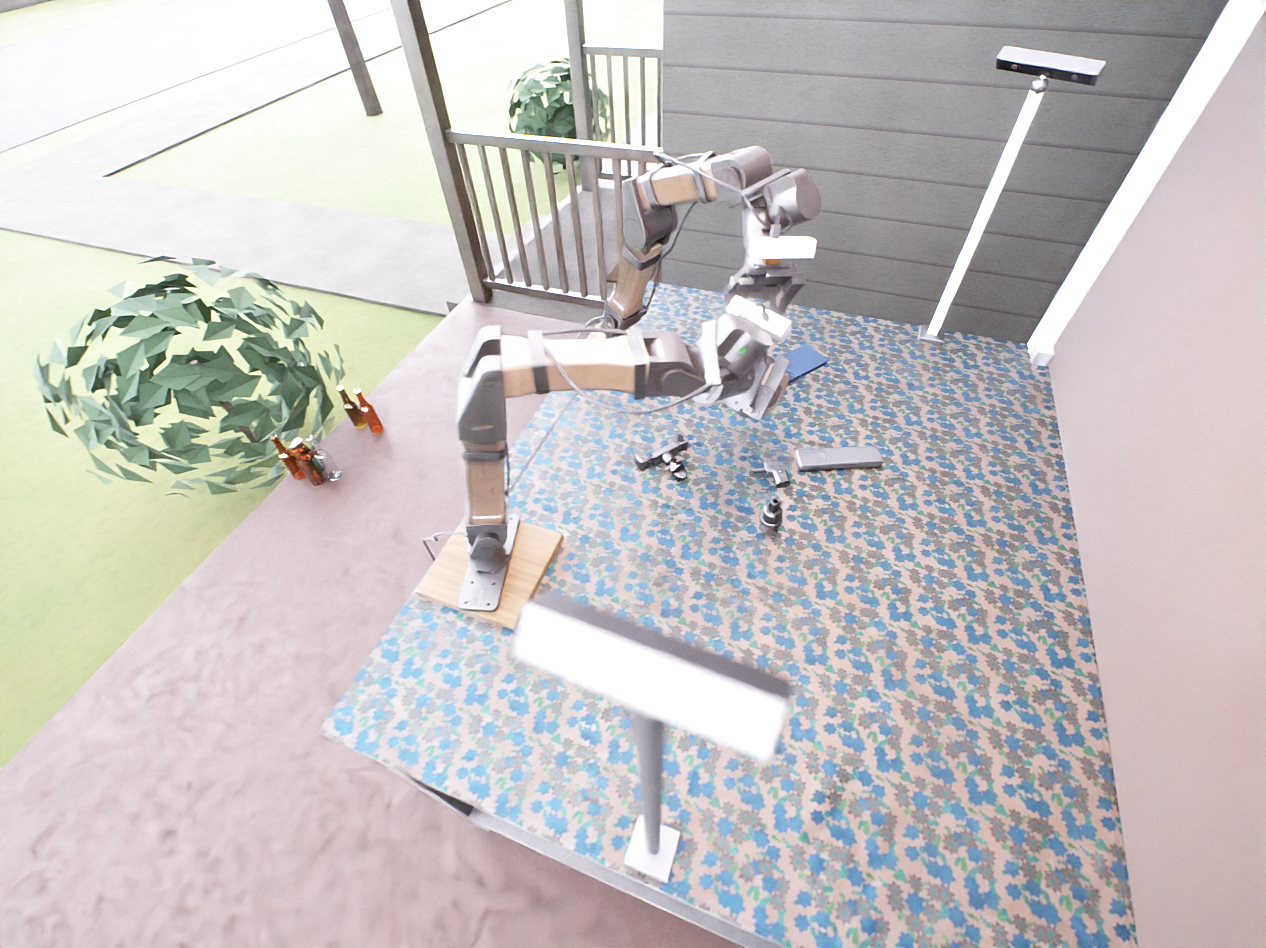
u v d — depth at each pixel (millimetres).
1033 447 1158
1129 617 815
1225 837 573
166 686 1846
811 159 2082
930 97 1817
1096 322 1139
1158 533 799
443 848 1516
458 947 1376
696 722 236
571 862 1285
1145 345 947
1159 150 998
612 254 3572
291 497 2365
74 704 1817
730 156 844
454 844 1521
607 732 832
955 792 759
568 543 1055
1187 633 698
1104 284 1144
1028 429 1192
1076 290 1224
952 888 690
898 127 1909
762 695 227
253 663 1887
